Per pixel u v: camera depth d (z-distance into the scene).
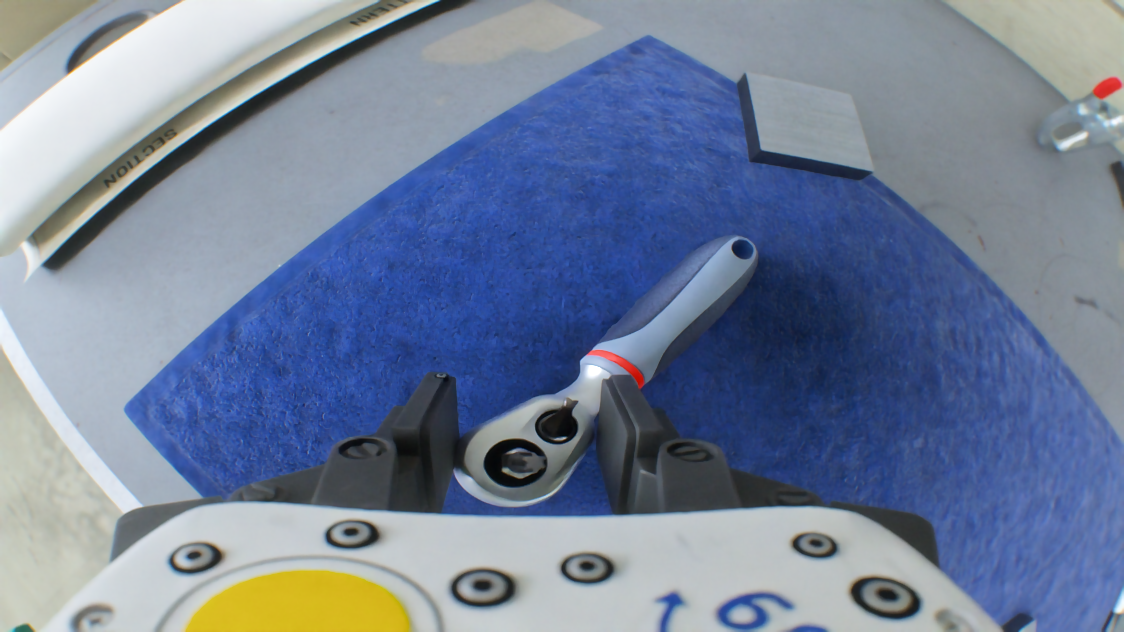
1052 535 0.169
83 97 0.156
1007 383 0.193
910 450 0.182
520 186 0.204
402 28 0.235
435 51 0.230
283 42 0.202
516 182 0.205
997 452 0.183
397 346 0.183
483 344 0.185
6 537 0.817
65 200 0.180
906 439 0.183
